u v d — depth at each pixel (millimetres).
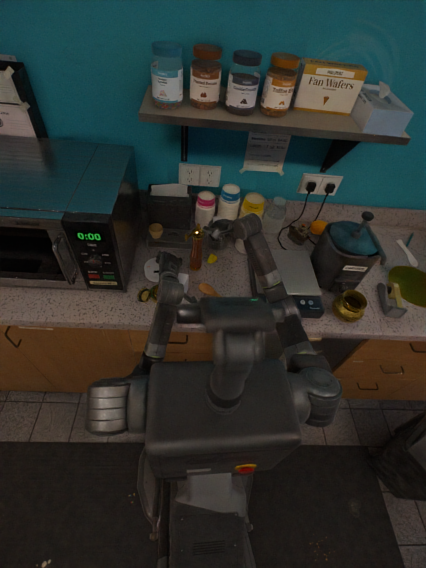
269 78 855
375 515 1443
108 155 988
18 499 1358
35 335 1090
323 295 1144
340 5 851
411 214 1415
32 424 1562
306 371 644
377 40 914
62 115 1079
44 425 1564
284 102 888
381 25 886
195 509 766
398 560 1343
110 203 824
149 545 1299
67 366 1316
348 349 1209
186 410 526
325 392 593
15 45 918
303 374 636
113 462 1484
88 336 1098
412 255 1339
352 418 1733
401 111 857
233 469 624
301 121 920
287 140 1155
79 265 912
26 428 1548
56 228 785
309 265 1134
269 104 895
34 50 928
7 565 1220
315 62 895
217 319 392
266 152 1192
